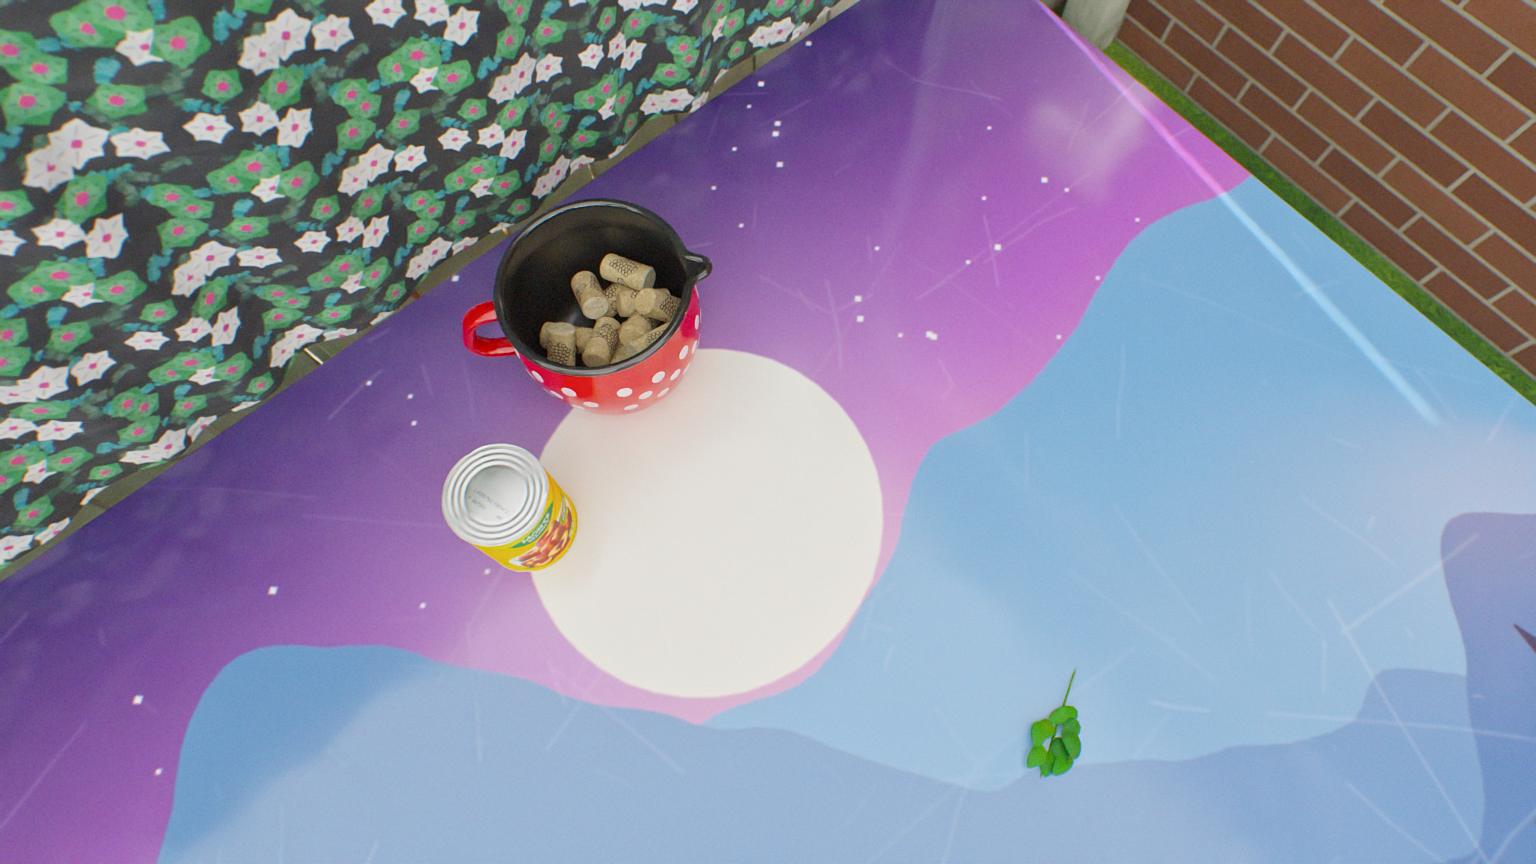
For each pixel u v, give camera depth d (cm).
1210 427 78.1
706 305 81.5
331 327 78.1
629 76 81.3
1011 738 68.9
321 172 64.4
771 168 86.9
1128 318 81.8
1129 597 72.8
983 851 66.0
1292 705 70.0
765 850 65.8
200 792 66.6
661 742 68.3
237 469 75.4
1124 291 82.7
